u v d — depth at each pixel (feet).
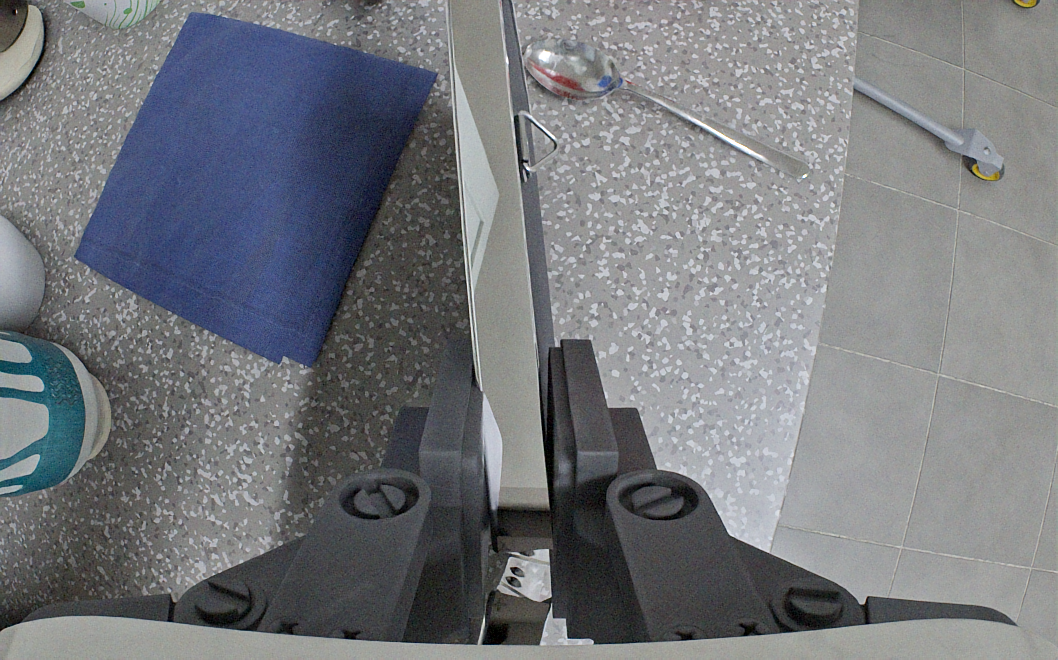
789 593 0.221
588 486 0.277
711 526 0.237
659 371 0.952
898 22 4.020
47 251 1.046
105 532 0.986
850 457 3.774
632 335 0.960
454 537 0.262
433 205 0.999
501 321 0.333
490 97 0.346
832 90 0.975
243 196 1.008
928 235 3.867
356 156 1.000
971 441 3.720
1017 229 3.823
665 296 0.962
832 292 3.879
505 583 0.338
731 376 0.944
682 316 0.958
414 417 0.351
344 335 0.989
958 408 3.748
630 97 0.995
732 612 0.195
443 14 1.032
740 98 0.984
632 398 0.951
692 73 0.993
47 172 1.064
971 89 3.938
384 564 0.217
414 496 0.266
